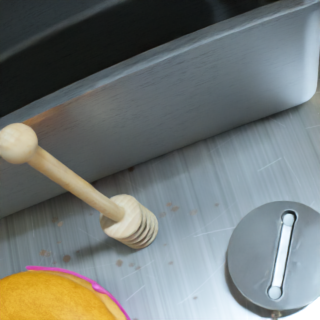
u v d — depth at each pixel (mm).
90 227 241
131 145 213
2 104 282
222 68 170
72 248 241
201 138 224
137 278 225
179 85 175
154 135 209
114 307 204
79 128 187
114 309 203
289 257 185
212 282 212
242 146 224
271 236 191
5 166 200
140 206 207
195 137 222
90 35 272
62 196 252
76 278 212
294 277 182
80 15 275
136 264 227
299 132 216
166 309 216
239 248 194
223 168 224
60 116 175
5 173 207
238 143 225
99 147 207
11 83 284
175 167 233
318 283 178
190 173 230
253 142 223
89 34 273
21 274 209
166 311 216
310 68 185
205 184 226
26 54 287
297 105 219
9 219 260
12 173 208
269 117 223
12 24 270
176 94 180
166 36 253
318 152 210
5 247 256
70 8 270
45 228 250
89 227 241
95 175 234
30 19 270
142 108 184
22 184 222
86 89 158
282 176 213
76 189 167
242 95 193
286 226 193
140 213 205
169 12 257
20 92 279
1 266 254
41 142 189
